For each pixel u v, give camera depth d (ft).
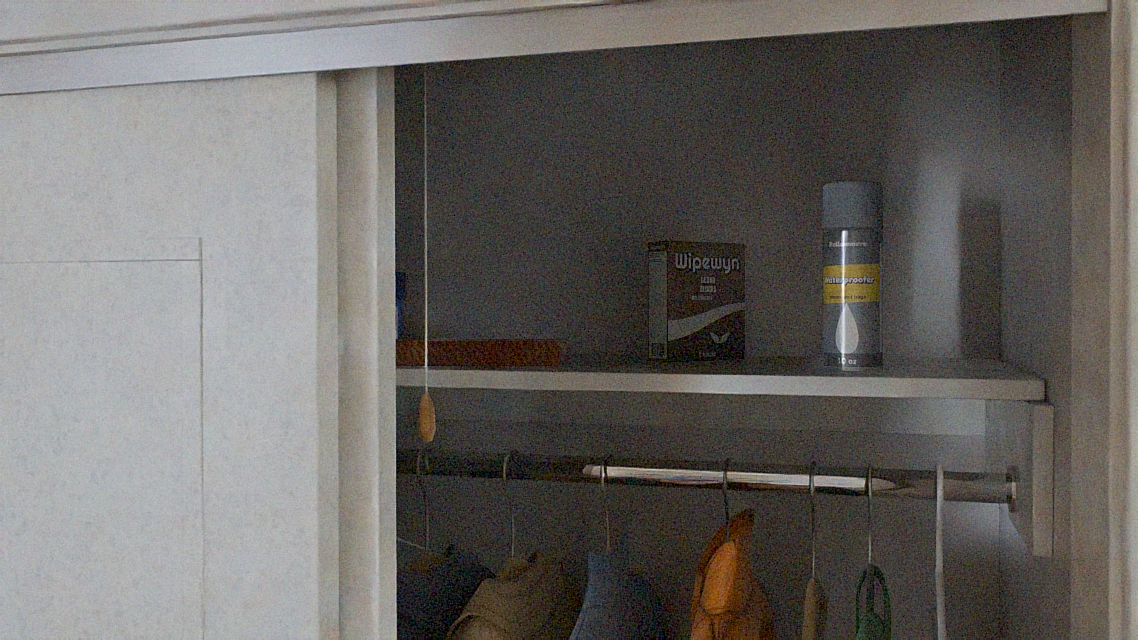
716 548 3.896
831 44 4.550
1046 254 3.185
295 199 2.520
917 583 4.473
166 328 2.629
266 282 2.545
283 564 2.541
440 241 5.090
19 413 2.764
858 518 4.540
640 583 4.171
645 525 4.812
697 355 4.217
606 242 4.850
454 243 5.069
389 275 2.672
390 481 2.678
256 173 2.550
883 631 3.253
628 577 3.960
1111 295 1.962
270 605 2.552
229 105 2.570
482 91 5.019
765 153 4.637
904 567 4.487
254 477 2.561
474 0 2.302
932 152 4.436
